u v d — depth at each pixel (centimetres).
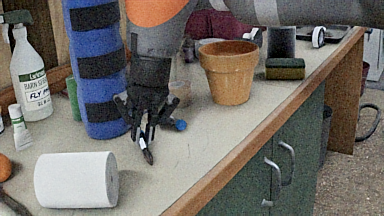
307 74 108.2
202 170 68.0
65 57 113.0
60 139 83.0
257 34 134.9
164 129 83.8
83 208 60.1
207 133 80.6
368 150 224.1
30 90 89.4
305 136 118.5
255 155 87.2
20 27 86.7
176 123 81.7
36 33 103.0
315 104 122.0
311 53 126.4
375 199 180.9
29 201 62.4
